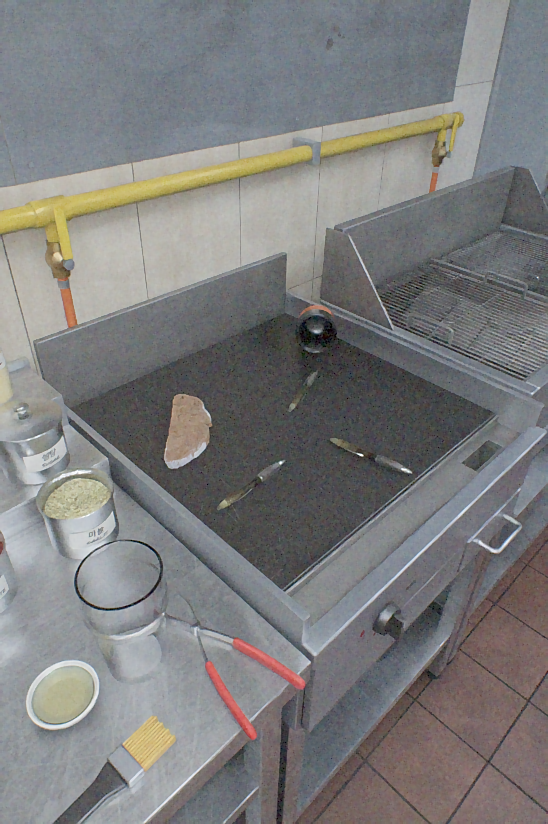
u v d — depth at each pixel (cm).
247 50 108.3
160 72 98.3
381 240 132.0
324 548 79.6
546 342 118.4
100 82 92.0
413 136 156.4
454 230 154.1
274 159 117.1
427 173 168.9
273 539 80.6
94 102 92.7
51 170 92.6
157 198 108.9
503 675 150.9
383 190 157.5
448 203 145.8
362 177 148.7
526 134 258.7
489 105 175.5
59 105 89.2
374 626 78.3
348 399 107.8
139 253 111.3
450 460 97.0
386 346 117.9
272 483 89.5
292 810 102.5
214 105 108.5
